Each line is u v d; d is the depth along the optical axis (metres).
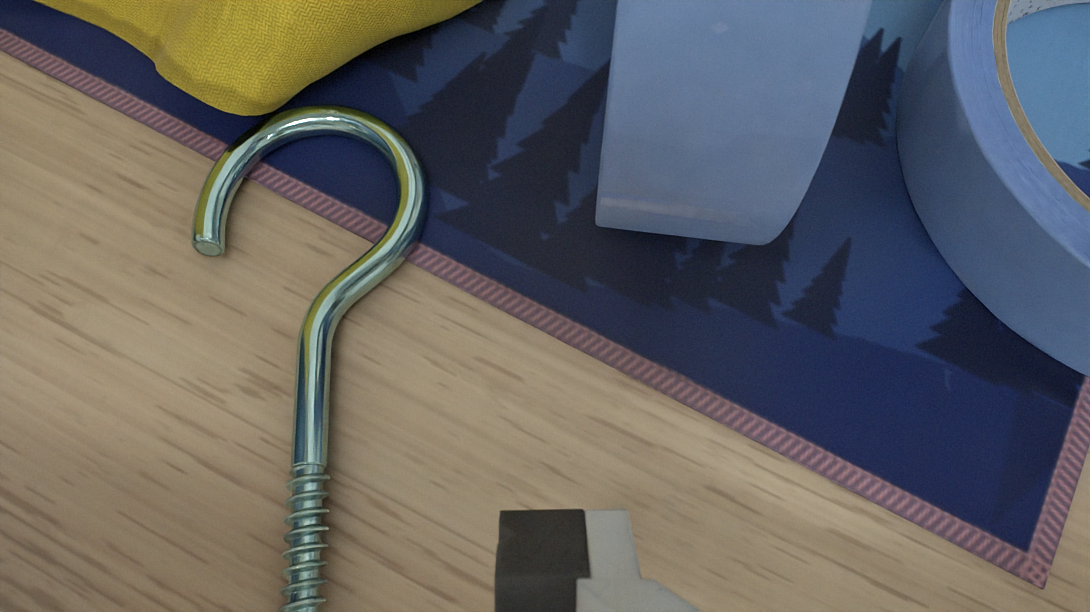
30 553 0.134
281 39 0.148
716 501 0.137
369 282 0.147
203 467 0.139
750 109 0.093
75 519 0.136
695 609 0.081
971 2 0.146
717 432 0.142
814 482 0.138
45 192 0.160
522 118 0.165
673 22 0.087
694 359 0.146
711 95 0.092
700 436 0.141
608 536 0.095
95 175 0.161
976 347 0.147
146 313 0.150
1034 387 0.144
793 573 0.133
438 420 0.142
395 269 0.153
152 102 0.167
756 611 0.130
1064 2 0.175
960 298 0.150
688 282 0.151
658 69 0.091
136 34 0.172
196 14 0.152
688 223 0.115
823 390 0.144
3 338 0.148
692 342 0.147
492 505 0.137
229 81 0.149
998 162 0.133
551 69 0.170
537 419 0.142
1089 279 0.127
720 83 0.091
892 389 0.144
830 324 0.148
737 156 0.098
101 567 0.133
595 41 0.173
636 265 0.153
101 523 0.136
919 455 0.139
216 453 0.140
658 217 0.114
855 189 0.159
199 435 0.141
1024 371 0.145
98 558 0.133
